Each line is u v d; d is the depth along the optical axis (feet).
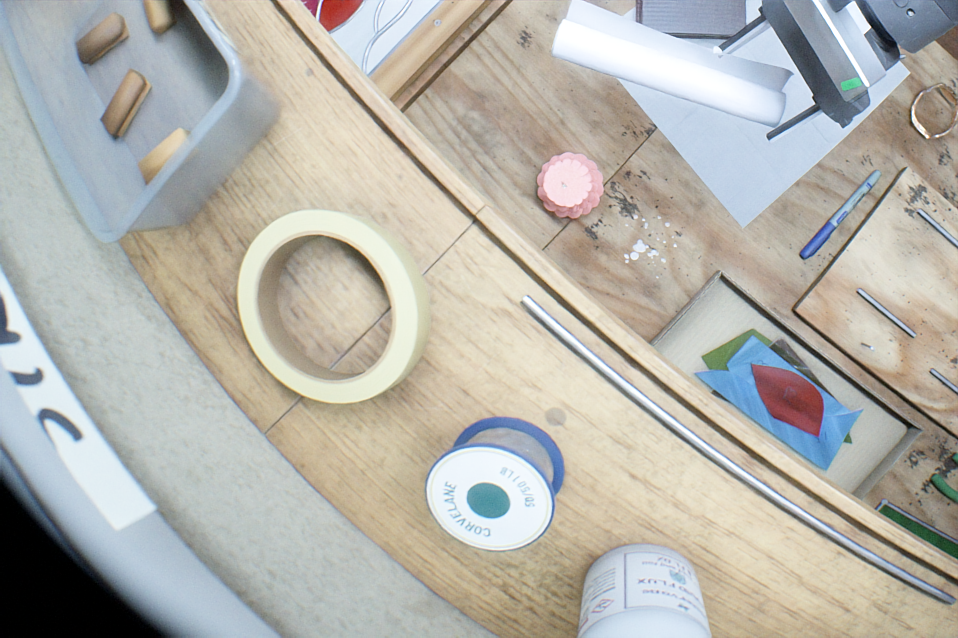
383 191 1.136
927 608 0.839
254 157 1.150
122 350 0.841
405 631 0.726
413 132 1.135
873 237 2.525
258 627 0.295
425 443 0.989
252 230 1.106
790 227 2.606
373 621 0.702
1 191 0.827
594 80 2.804
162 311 1.059
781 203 2.638
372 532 0.921
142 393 0.795
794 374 2.364
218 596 0.294
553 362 1.044
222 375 1.010
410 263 1.068
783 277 2.542
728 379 2.366
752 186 2.659
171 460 0.714
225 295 1.063
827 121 2.738
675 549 0.923
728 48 1.902
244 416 0.998
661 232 2.608
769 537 0.925
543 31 2.871
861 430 2.306
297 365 0.972
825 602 0.866
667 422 0.990
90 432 0.309
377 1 2.835
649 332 2.480
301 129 1.169
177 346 1.006
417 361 1.035
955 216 2.539
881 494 2.206
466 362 1.041
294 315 1.058
